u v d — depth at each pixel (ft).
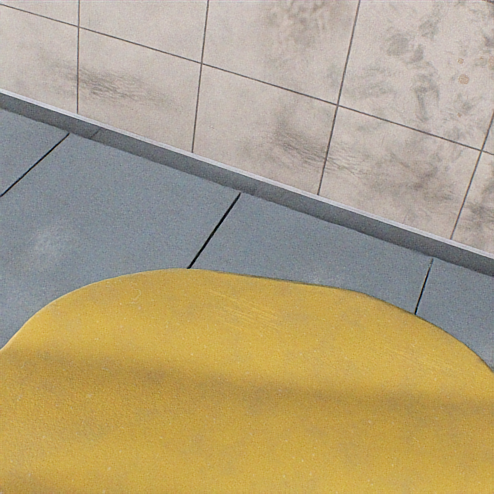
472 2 4.631
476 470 0.371
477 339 4.496
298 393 0.399
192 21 5.434
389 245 5.092
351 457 0.367
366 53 5.067
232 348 0.416
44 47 6.040
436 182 5.346
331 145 5.517
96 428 0.356
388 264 4.944
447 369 0.428
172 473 0.347
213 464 0.353
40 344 0.397
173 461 0.351
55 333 0.404
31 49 6.100
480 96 4.913
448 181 5.307
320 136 5.514
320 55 5.199
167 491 0.340
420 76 5.004
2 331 4.146
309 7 5.055
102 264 4.654
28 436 0.347
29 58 6.153
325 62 5.211
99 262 4.665
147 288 0.439
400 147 5.318
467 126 5.051
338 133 5.447
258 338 0.423
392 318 0.453
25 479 0.331
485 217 5.335
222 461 0.355
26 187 5.136
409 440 0.381
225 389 0.393
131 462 0.347
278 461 0.359
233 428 0.370
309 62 5.256
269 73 5.414
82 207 5.045
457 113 5.033
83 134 6.060
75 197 5.116
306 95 5.392
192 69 5.633
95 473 0.340
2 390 0.364
